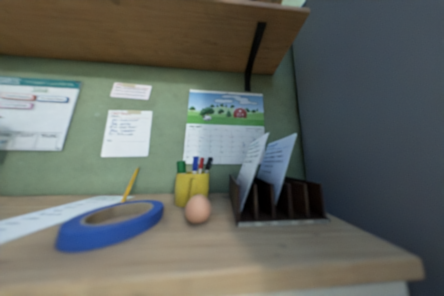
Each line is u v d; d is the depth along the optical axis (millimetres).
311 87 360
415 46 166
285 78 474
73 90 382
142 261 111
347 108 254
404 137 173
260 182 247
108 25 301
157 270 102
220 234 154
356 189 233
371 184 210
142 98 402
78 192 335
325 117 308
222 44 347
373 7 215
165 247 130
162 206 201
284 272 105
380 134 200
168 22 293
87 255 118
